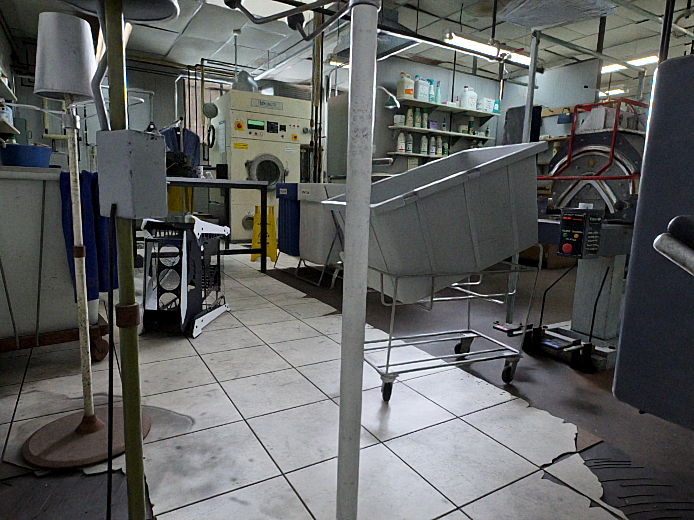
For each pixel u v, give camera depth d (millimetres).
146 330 2230
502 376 1818
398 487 1162
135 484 676
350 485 623
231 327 2452
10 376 1745
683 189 278
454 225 1548
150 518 1033
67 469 1189
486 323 2699
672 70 280
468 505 1104
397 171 5243
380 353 2131
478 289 3681
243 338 2279
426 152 5255
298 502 1094
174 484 1144
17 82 6356
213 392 1666
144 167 607
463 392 1739
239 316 2668
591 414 1596
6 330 1662
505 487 1177
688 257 100
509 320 2665
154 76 7251
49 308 1735
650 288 298
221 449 1305
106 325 1870
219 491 1124
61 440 1284
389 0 3964
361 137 548
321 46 4168
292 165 6401
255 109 6001
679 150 279
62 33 1121
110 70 584
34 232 1652
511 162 1561
